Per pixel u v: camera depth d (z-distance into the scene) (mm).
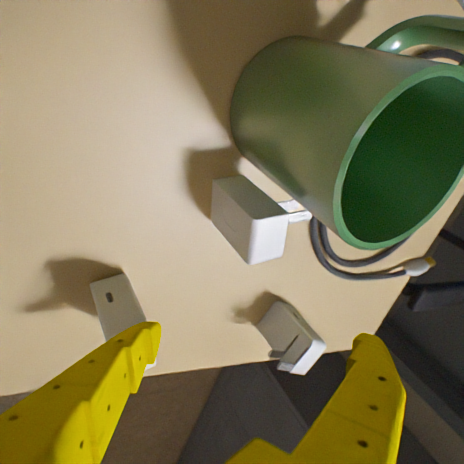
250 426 1438
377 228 191
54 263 212
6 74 159
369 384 82
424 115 190
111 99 183
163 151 209
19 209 189
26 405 78
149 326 109
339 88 150
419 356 1501
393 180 207
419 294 593
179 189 226
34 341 231
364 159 224
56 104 173
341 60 161
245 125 199
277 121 174
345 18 221
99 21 165
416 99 188
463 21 180
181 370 312
